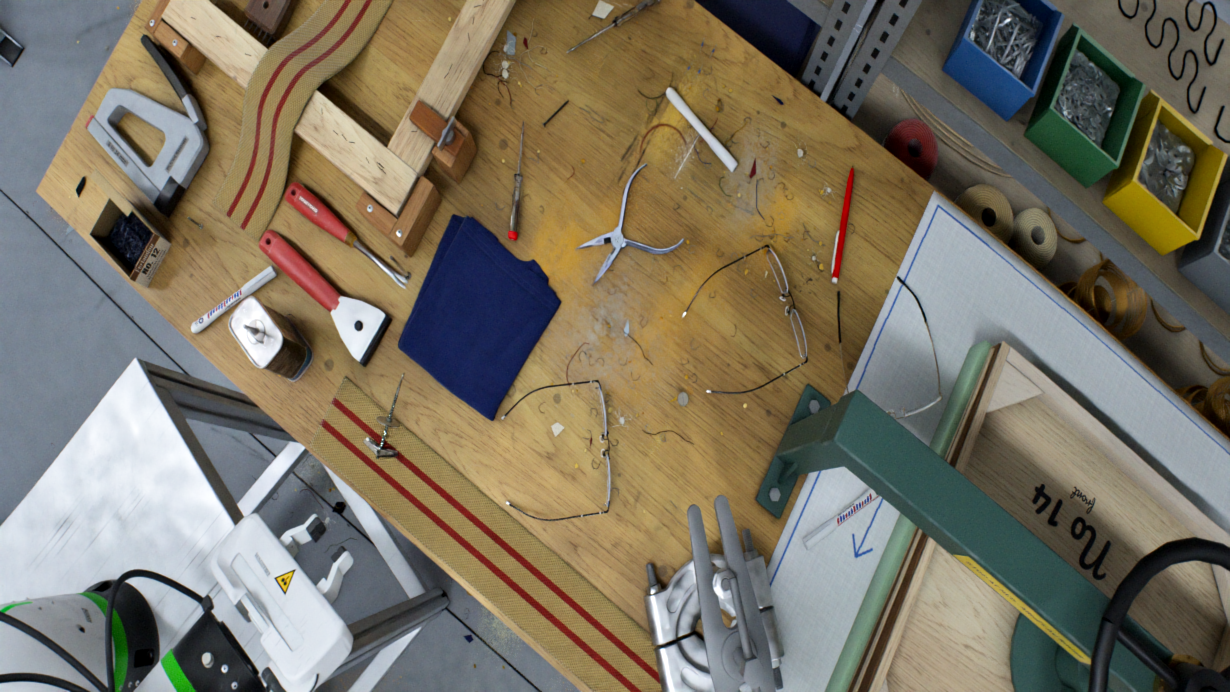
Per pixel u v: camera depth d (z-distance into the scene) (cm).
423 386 111.5
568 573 108.0
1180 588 102.2
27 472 194.5
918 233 114.6
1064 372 112.0
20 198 204.1
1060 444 104.7
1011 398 102.9
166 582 82.8
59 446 195.5
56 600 94.7
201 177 115.4
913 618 101.7
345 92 117.1
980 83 102.9
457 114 116.8
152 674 80.7
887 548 107.5
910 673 100.8
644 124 116.7
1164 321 145.4
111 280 201.2
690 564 105.5
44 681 72.8
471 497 109.3
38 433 195.9
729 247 114.3
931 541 98.6
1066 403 103.0
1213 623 101.6
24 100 207.8
